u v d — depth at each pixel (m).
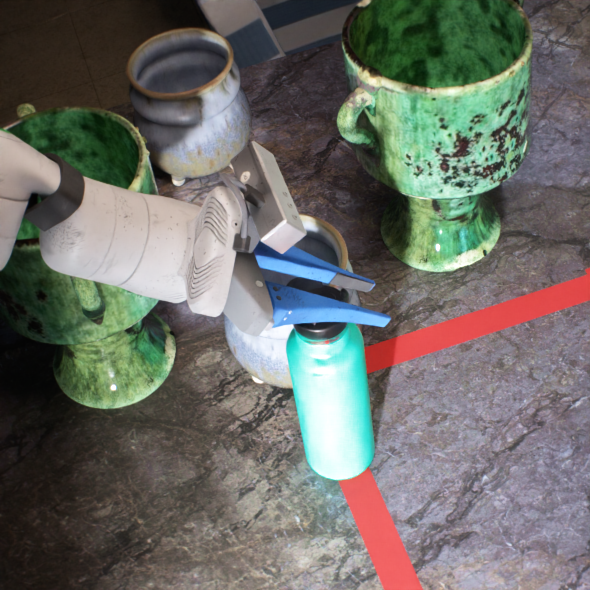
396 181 1.306
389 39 1.361
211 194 0.861
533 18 1.723
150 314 1.421
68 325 1.205
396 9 1.334
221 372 1.378
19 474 1.316
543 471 1.252
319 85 1.673
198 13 2.982
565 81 1.630
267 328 0.914
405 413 1.317
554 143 1.556
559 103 1.603
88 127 1.254
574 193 1.497
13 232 0.815
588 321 1.369
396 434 1.301
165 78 1.572
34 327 1.216
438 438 1.292
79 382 1.359
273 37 2.040
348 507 1.250
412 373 1.350
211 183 1.572
